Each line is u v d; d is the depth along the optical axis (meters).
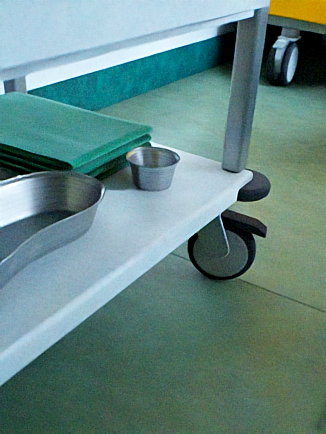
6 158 0.691
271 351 0.713
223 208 0.714
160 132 1.330
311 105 1.603
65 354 0.680
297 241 0.951
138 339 0.712
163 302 0.781
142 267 0.580
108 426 0.594
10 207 0.594
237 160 0.740
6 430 0.579
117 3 0.407
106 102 1.442
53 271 0.532
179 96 1.577
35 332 0.461
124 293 0.791
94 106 1.406
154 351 0.696
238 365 0.687
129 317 0.748
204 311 0.771
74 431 0.585
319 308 0.797
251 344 0.721
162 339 0.716
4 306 0.483
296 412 0.631
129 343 0.705
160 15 0.457
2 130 0.711
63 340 0.700
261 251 0.915
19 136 0.699
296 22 1.682
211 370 0.676
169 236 0.610
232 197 0.728
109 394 0.631
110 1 0.399
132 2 0.421
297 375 0.680
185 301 0.786
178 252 0.892
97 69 1.357
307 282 0.850
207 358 0.693
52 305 0.489
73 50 0.385
